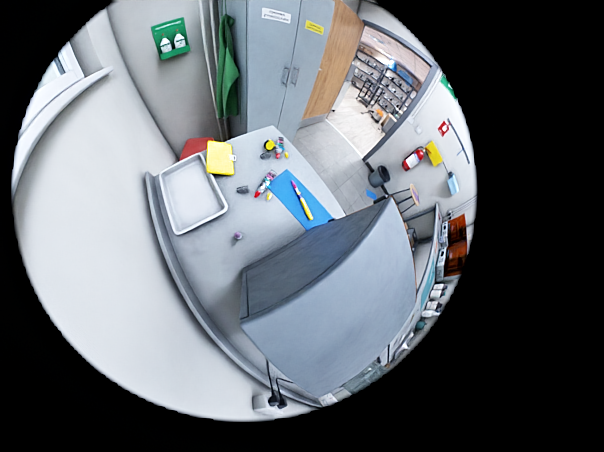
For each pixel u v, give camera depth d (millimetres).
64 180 75
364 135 1909
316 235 248
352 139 1806
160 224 359
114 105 273
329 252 126
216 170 432
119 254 168
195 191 437
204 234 383
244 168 476
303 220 397
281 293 98
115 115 283
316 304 72
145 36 233
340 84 1182
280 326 66
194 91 844
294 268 147
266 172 469
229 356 172
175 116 957
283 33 348
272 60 528
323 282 81
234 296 307
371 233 94
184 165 471
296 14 205
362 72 2910
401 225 92
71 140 90
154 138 739
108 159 231
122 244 191
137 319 102
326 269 95
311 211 408
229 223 398
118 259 158
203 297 302
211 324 245
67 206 76
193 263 346
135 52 297
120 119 321
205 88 868
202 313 257
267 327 67
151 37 266
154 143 709
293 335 60
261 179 458
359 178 1469
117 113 298
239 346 221
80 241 85
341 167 1535
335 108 2031
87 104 122
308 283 91
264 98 803
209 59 640
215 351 176
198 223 363
